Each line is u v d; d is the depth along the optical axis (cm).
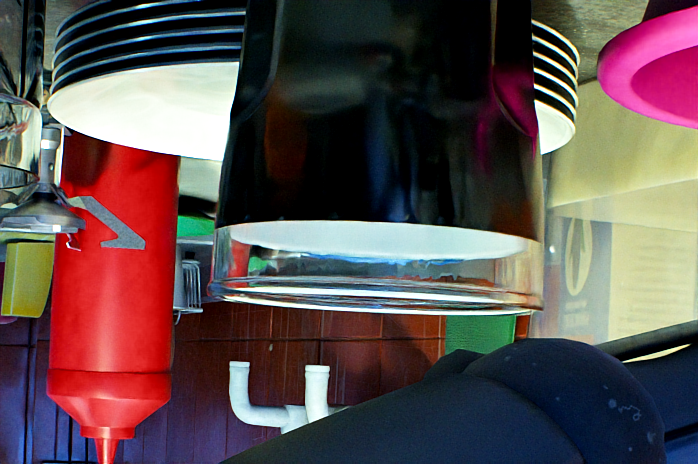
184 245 178.0
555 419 9.0
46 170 69.0
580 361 9.3
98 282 75.9
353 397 151.8
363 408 8.8
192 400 223.0
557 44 50.5
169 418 238.6
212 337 212.1
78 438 293.2
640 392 9.4
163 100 57.5
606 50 33.9
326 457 8.1
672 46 31.2
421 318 134.4
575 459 8.7
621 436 9.1
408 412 8.6
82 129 57.5
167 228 78.0
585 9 51.5
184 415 228.0
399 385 139.3
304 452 8.2
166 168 77.5
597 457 9.0
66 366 76.7
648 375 9.9
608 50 33.7
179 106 58.8
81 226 69.0
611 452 9.1
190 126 61.1
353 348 152.3
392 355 141.4
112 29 45.9
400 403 8.7
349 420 8.5
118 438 78.7
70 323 76.5
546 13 52.6
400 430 8.3
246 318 194.1
